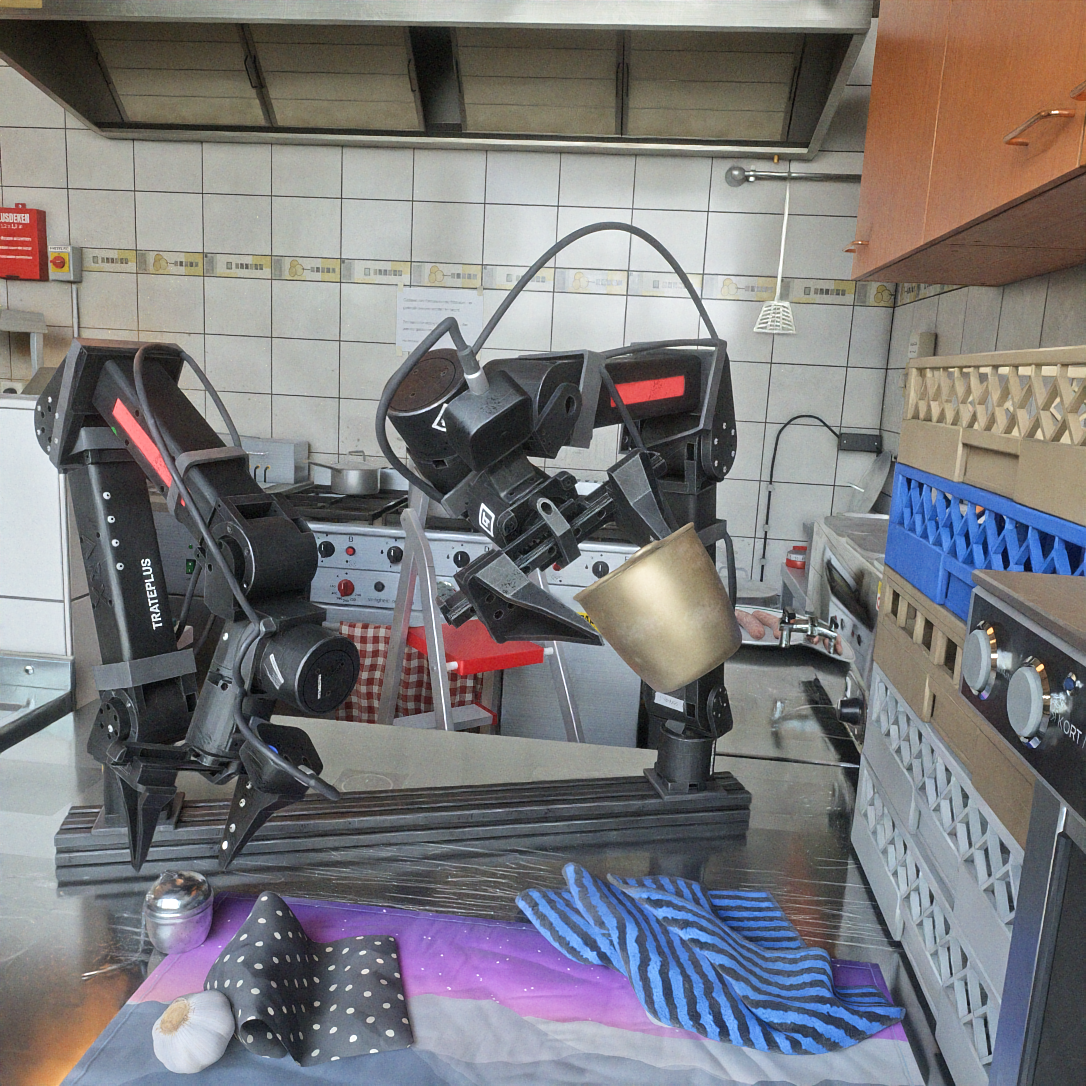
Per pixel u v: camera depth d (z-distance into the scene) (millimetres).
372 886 838
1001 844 765
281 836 889
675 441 855
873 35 2951
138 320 3373
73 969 704
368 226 3225
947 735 709
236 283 3309
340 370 3322
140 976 701
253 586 691
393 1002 670
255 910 703
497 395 532
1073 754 307
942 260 1772
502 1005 688
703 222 3103
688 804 980
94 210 3320
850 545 1276
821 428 3176
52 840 886
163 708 827
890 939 799
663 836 957
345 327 3294
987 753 610
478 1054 638
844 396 3151
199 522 656
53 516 1212
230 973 647
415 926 779
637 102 2900
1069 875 400
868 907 847
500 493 578
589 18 2319
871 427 3157
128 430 772
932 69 1608
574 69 2837
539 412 644
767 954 729
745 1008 663
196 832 864
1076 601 359
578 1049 647
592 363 674
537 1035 659
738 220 3090
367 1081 608
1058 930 403
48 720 1189
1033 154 1133
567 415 660
